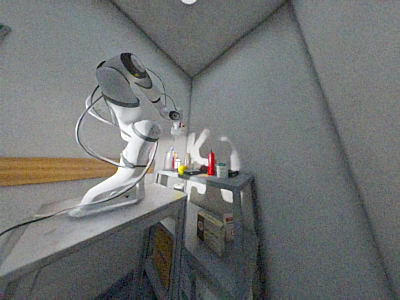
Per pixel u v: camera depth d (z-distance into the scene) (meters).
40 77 0.528
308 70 0.635
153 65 1.099
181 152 1.260
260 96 0.812
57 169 0.523
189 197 1.114
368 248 0.385
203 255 0.474
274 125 0.699
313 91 0.597
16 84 0.474
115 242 0.241
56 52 0.581
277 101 0.719
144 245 0.566
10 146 0.445
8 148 0.441
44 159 0.497
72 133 0.589
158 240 0.766
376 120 0.308
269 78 0.793
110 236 0.235
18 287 0.145
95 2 0.760
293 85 0.673
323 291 0.431
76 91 0.623
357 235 0.407
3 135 0.436
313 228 0.487
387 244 0.332
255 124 0.791
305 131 0.583
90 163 0.619
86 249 0.203
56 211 0.301
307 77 0.631
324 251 0.452
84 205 0.280
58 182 0.530
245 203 0.718
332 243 0.442
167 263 0.633
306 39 0.651
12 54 0.476
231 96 1.017
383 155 0.303
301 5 0.641
